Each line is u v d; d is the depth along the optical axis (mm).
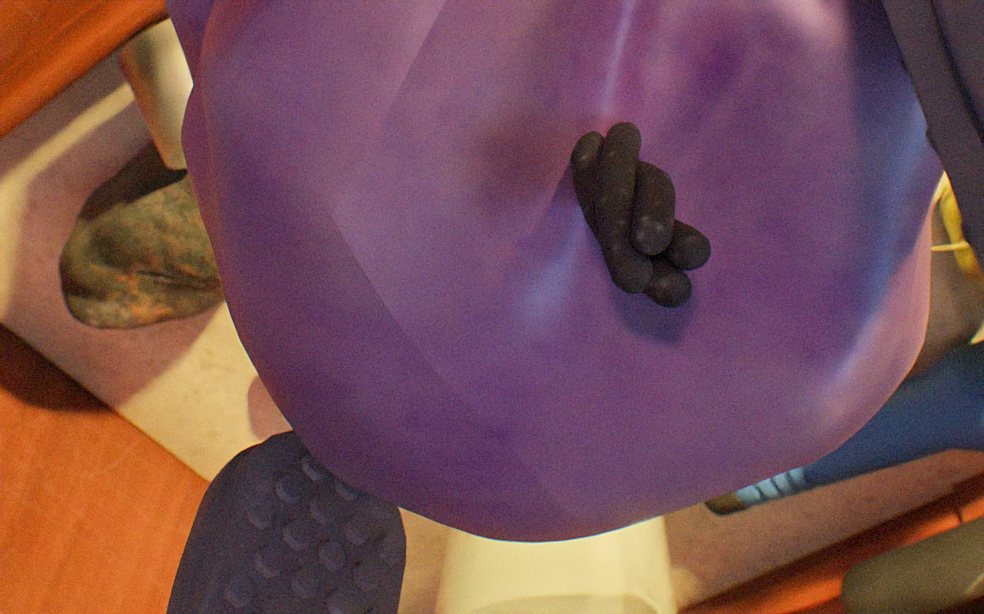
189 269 520
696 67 102
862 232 101
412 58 89
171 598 121
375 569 128
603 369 101
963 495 621
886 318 103
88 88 544
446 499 107
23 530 565
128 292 528
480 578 645
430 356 97
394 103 88
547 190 98
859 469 578
